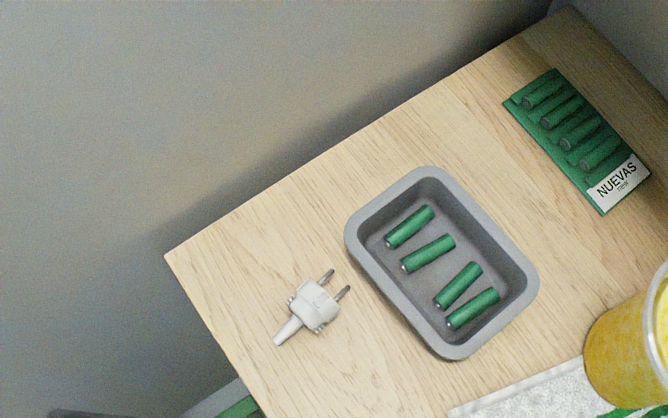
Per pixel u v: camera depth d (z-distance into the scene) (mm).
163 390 1013
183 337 829
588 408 453
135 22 309
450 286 482
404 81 587
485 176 537
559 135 543
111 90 342
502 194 530
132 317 652
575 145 534
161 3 310
